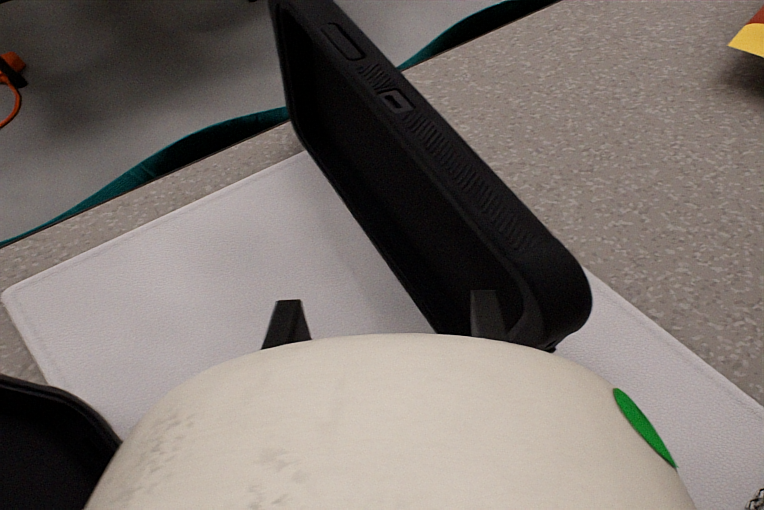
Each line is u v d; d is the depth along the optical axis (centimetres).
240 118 25.8
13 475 12.8
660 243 20.8
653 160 23.0
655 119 24.2
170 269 20.6
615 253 20.6
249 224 21.6
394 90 14.3
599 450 5.9
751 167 22.6
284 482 5.2
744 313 19.2
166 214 21.9
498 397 6.2
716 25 27.6
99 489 6.5
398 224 20.2
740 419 17.0
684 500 6.1
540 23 28.1
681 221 21.3
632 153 23.2
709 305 19.4
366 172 20.7
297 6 16.3
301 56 20.1
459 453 5.5
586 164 23.0
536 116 24.6
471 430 5.7
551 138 23.8
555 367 7.1
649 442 6.6
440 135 13.4
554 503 5.1
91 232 21.9
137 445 6.7
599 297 19.4
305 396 6.2
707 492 15.9
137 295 20.0
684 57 26.4
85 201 23.4
